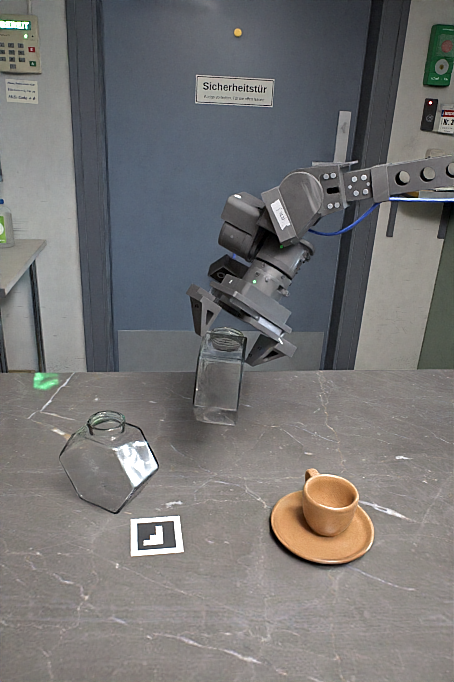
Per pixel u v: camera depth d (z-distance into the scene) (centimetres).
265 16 199.2
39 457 77.9
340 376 105.5
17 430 83.7
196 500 71.4
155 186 220.6
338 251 240.7
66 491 71.6
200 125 212.7
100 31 195.2
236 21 199.0
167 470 76.7
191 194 223.3
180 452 80.7
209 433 85.6
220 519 68.4
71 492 71.5
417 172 60.2
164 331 246.9
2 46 183.4
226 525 67.5
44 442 81.3
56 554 61.8
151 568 60.7
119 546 63.4
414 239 229.3
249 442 83.9
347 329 242.4
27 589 57.2
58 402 91.8
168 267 235.0
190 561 61.9
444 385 104.2
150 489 72.9
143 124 210.6
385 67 199.5
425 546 65.7
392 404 96.6
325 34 203.5
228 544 64.6
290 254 69.6
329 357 255.1
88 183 206.6
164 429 86.0
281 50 204.4
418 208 224.0
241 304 68.3
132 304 240.3
